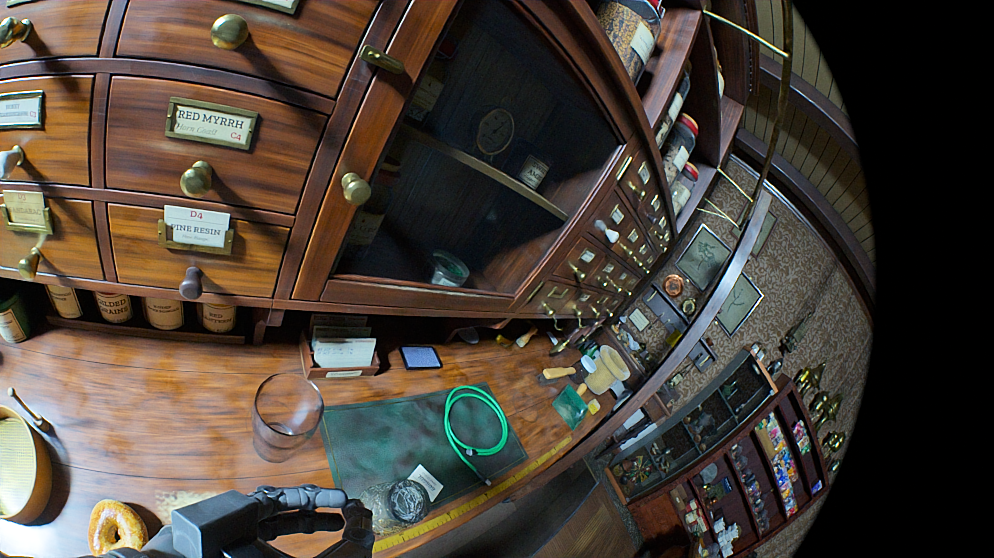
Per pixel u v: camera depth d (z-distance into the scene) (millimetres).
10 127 78
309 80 181
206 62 144
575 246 472
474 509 399
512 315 565
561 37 193
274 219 254
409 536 331
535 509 1262
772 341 739
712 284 1342
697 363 1370
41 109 92
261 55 156
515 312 562
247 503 76
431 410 552
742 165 971
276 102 185
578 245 474
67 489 156
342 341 511
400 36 174
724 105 424
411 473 425
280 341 533
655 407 1424
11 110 71
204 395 382
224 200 223
